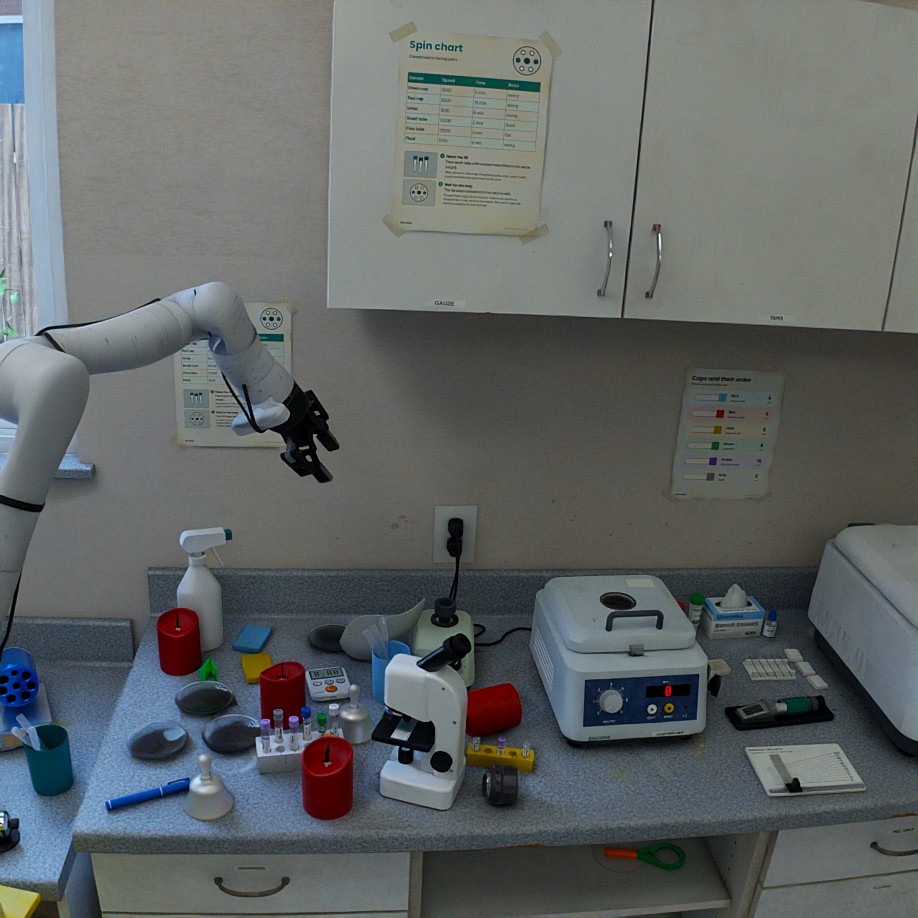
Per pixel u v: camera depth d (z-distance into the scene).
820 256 1.442
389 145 1.314
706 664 1.558
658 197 1.382
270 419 1.307
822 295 1.465
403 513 1.872
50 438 0.971
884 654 1.586
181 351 1.706
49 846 1.404
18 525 0.965
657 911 1.590
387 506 1.863
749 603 1.946
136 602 1.877
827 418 1.905
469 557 1.918
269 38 1.536
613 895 1.607
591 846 1.723
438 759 1.379
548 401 1.823
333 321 1.721
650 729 1.540
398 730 1.403
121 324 1.107
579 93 1.316
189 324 1.188
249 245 1.655
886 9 1.314
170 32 1.513
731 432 1.888
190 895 1.396
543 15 1.273
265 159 1.606
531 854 1.697
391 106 1.295
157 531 1.828
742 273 1.438
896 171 1.405
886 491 1.984
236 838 1.316
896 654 1.548
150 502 1.805
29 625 1.845
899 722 1.521
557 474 1.880
